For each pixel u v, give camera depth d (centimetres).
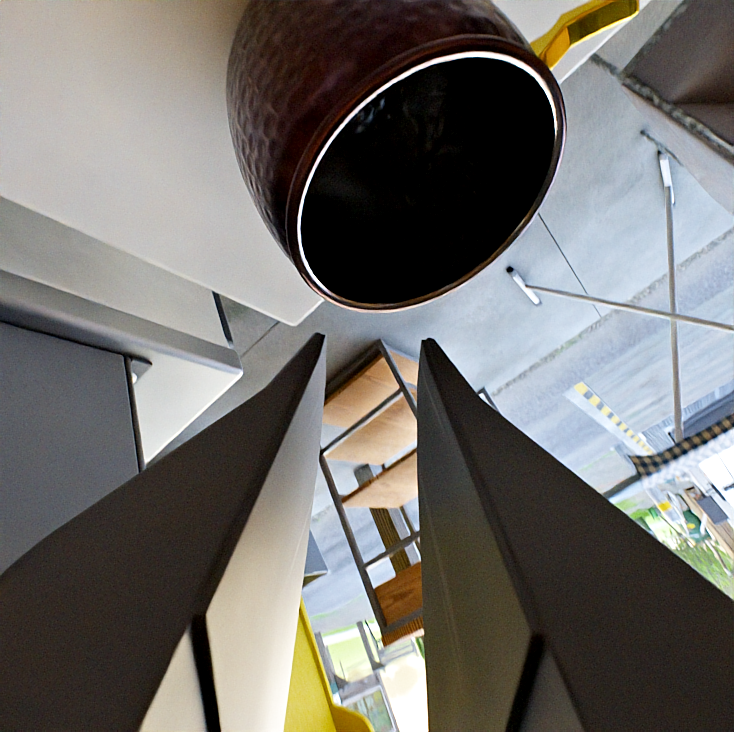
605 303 176.3
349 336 183.5
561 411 357.3
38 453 20.5
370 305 16.1
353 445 201.5
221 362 32.4
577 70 127.3
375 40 10.5
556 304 224.1
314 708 206.5
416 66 10.2
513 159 16.5
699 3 87.4
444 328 204.3
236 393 185.4
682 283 258.5
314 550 290.5
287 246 13.7
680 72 88.8
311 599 572.7
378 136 21.2
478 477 5.9
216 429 6.6
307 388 8.1
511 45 10.7
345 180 21.1
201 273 25.5
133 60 17.0
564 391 324.9
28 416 21.2
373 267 18.7
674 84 89.6
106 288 28.3
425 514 8.9
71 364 24.7
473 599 5.7
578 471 562.5
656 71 92.1
